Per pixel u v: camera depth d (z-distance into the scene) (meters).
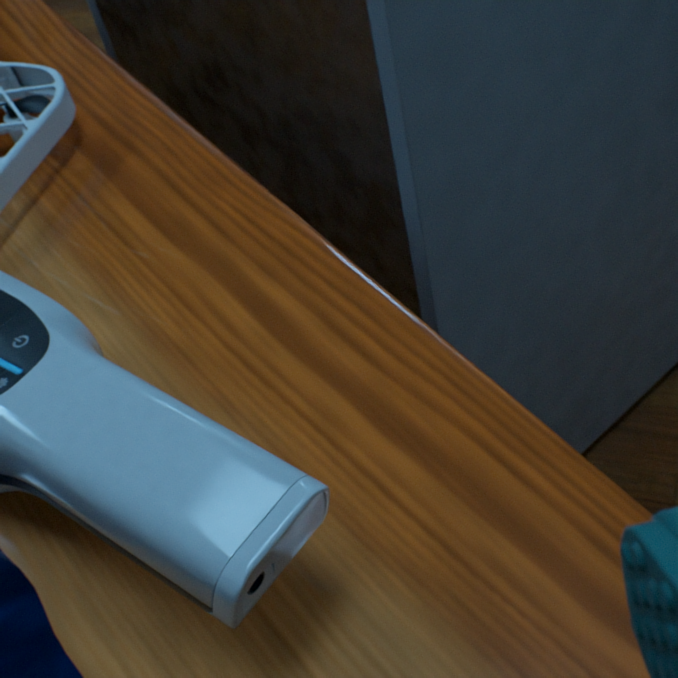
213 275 0.450
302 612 0.338
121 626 0.346
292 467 0.309
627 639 0.314
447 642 0.323
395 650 0.324
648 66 0.931
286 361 0.410
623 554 0.113
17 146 0.487
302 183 0.941
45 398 0.336
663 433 1.263
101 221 0.487
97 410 0.330
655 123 0.988
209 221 0.474
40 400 0.336
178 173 0.501
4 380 0.346
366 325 0.416
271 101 0.891
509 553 0.339
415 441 0.375
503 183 0.868
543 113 0.858
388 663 0.322
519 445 0.366
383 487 0.364
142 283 0.454
